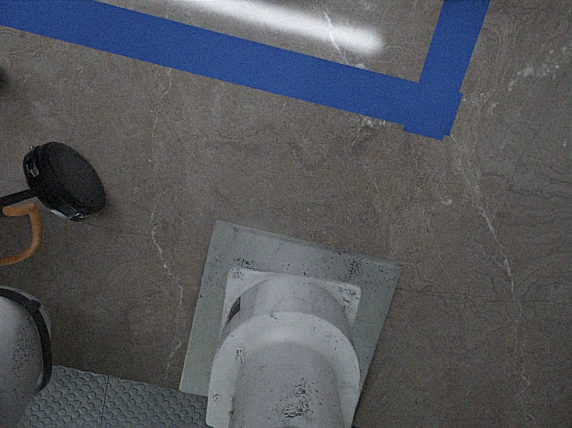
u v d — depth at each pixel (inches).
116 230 16.00
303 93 14.76
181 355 17.33
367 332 16.30
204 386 16.88
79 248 16.18
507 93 14.78
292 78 14.63
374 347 16.46
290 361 11.70
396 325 17.01
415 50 14.42
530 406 17.95
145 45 14.36
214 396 13.58
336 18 14.17
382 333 17.10
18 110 14.90
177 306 16.79
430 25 14.23
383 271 15.67
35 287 16.57
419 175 15.49
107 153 15.28
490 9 14.11
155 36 14.29
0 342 8.83
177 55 14.44
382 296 15.92
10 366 8.90
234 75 14.60
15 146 15.21
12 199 11.30
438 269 16.41
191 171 15.44
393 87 14.71
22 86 14.70
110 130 15.07
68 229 15.99
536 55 14.47
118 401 51.67
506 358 17.38
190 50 14.40
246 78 14.63
